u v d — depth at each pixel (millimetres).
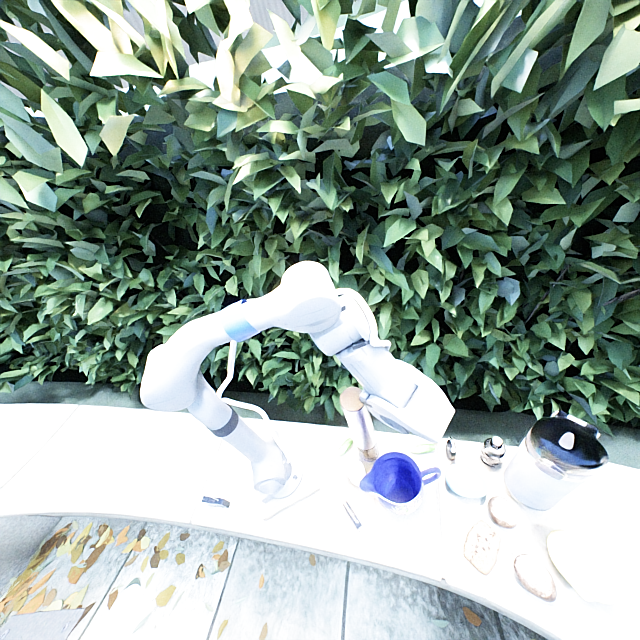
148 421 988
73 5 393
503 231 655
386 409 482
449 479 677
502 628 992
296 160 547
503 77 358
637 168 603
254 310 389
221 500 754
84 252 758
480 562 618
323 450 818
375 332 432
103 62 392
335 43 409
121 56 404
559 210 593
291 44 409
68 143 532
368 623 1030
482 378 980
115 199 718
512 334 770
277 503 746
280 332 921
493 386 951
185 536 1275
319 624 1050
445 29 368
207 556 1221
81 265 814
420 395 496
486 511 673
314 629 1047
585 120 513
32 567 1363
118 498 856
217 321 391
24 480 957
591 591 569
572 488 539
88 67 517
